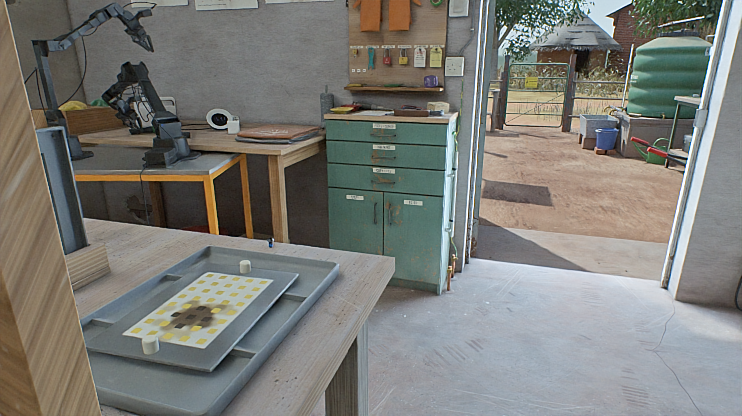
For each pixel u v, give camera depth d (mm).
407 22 2123
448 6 2130
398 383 1642
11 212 128
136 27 1934
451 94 2246
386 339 1906
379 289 526
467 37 2145
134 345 381
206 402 330
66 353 148
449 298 2242
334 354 394
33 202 133
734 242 2066
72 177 501
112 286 512
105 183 3121
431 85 2171
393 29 2139
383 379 1663
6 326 132
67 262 489
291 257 553
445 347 1852
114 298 485
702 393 1594
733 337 1922
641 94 5602
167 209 3020
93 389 160
